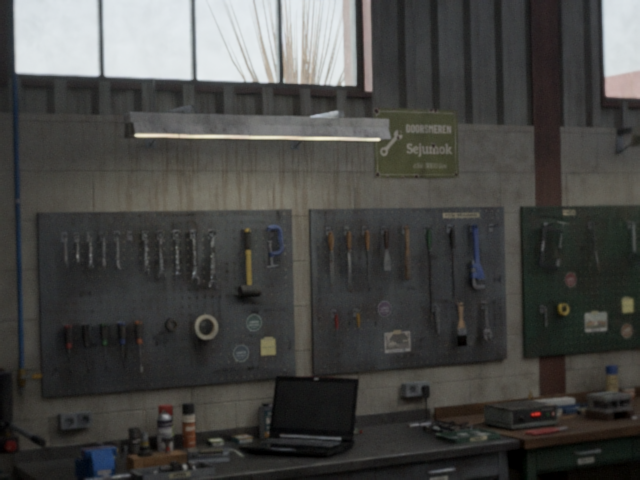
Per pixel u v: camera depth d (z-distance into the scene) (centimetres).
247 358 567.6
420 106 618.3
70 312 529.0
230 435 560.8
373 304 599.1
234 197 567.3
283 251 576.6
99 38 548.1
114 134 540.7
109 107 539.7
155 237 547.2
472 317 626.1
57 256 526.5
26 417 521.8
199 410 558.6
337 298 589.8
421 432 573.0
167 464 496.2
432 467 528.6
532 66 647.5
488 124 637.6
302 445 527.3
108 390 536.6
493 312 632.2
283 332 576.3
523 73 648.3
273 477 489.5
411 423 600.8
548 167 652.0
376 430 582.0
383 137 547.3
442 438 549.0
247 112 573.9
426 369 615.4
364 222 597.0
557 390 653.9
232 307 564.3
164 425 527.3
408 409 610.4
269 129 522.7
